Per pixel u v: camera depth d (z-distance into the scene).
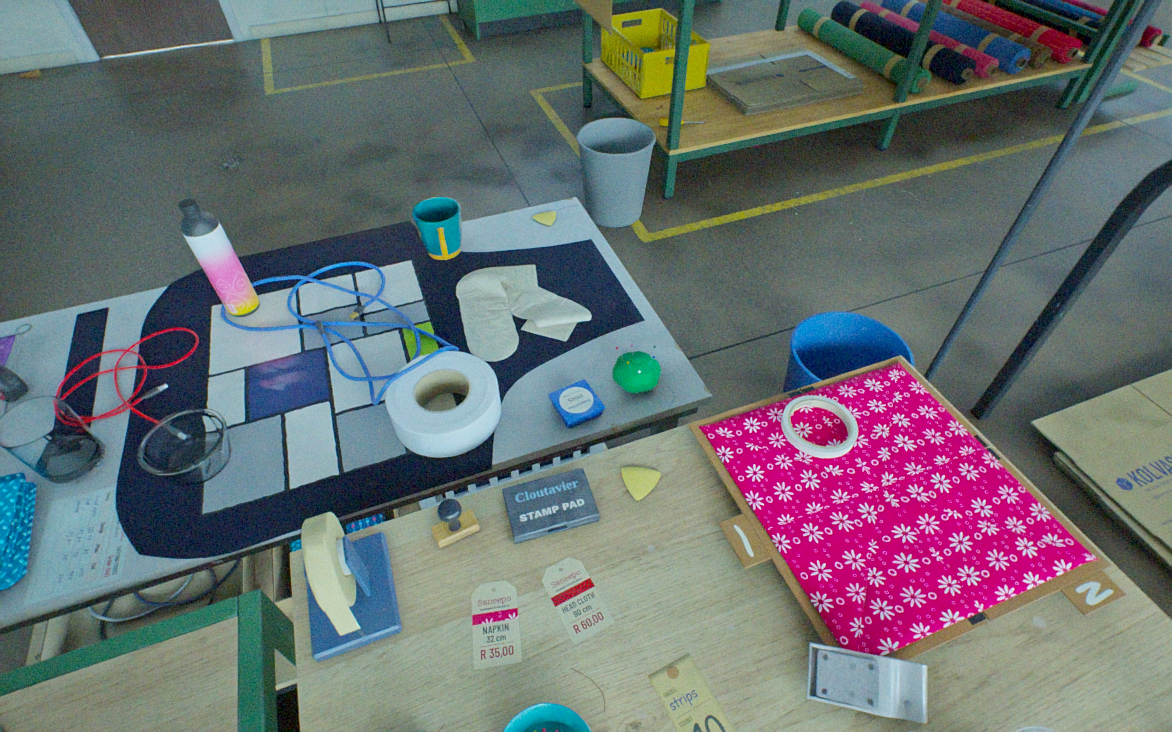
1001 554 0.688
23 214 2.662
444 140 3.060
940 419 0.816
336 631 0.646
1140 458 1.688
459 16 3.985
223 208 2.673
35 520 0.802
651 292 2.257
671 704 0.609
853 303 2.201
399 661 0.640
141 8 3.728
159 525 0.793
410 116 3.243
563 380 0.955
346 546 0.622
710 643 0.648
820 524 0.716
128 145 3.069
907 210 2.592
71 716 0.629
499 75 3.582
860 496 0.741
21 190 2.796
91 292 2.300
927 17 2.510
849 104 2.762
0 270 2.398
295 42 3.975
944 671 0.627
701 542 0.726
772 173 2.807
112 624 1.183
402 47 3.893
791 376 1.621
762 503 0.735
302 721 0.604
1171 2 4.258
